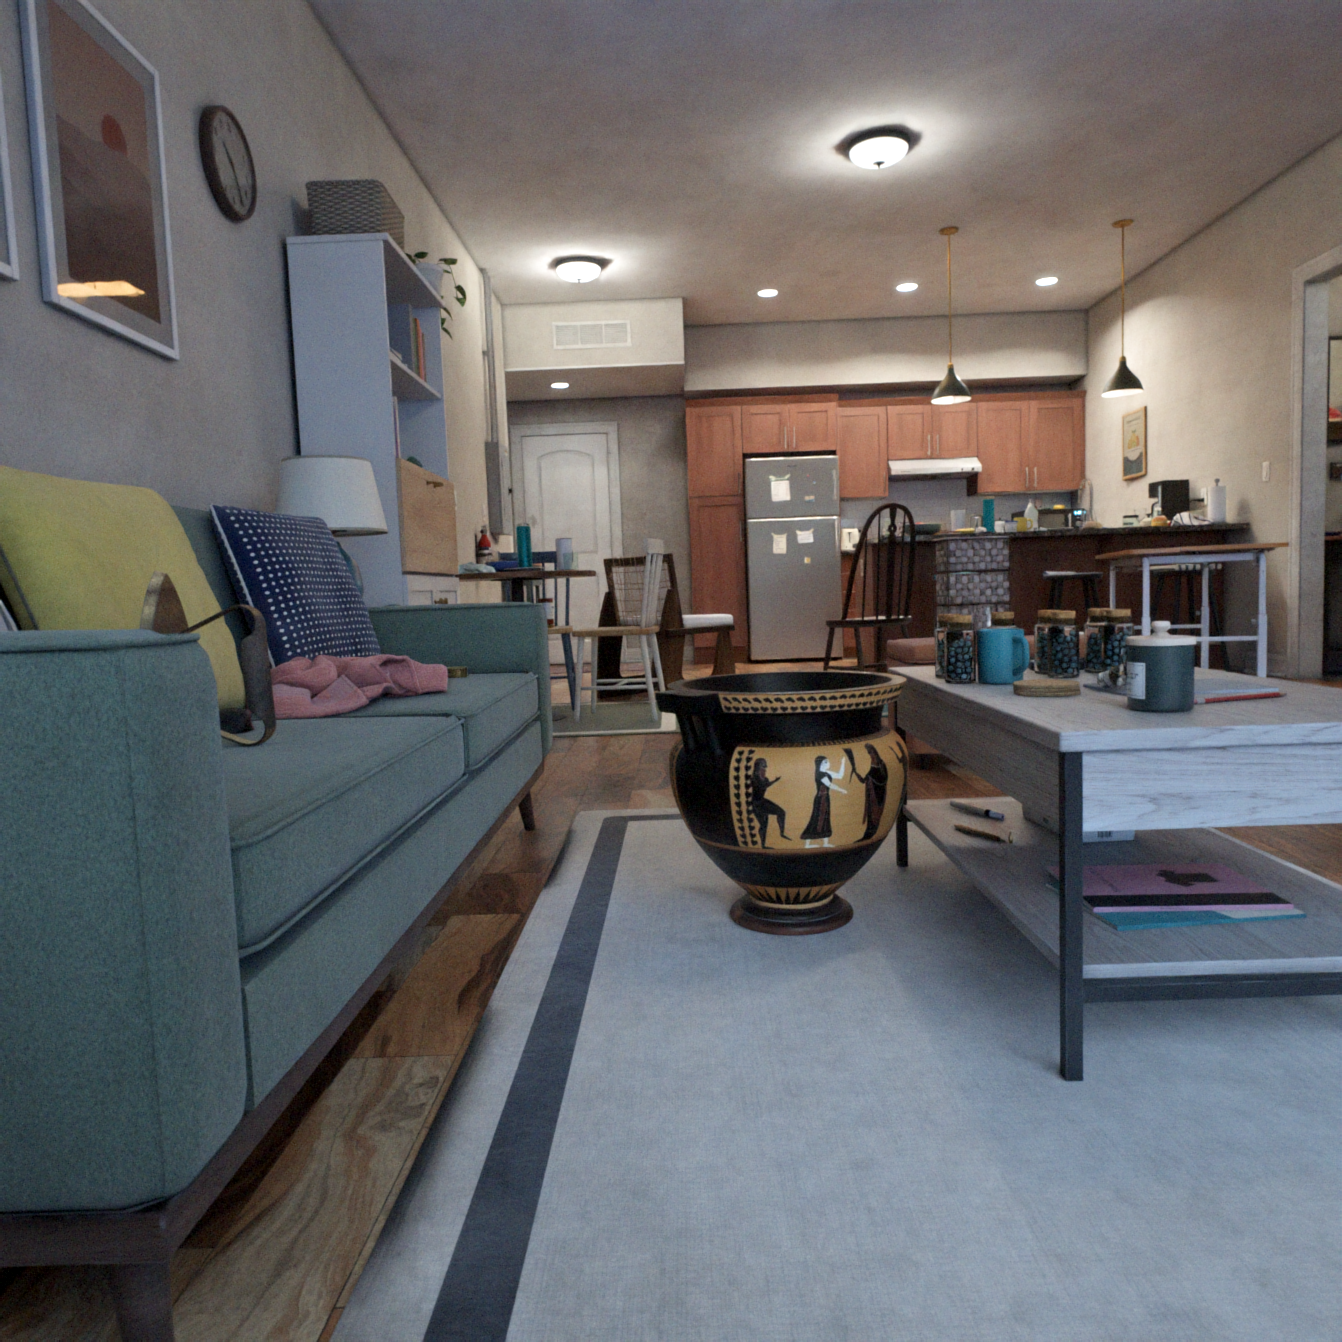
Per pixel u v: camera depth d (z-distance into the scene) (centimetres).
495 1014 149.3
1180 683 130.6
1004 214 606.6
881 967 161.9
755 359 836.5
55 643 66.9
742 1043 136.7
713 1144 112.1
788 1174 105.9
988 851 177.3
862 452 848.0
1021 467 846.7
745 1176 105.8
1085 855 172.4
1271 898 142.4
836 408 816.4
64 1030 68.3
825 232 625.9
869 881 209.1
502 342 755.4
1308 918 137.4
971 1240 94.2
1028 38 409.7
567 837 256.5
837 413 816.7
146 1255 72.7
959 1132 112.7
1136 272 733.3
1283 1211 96.7
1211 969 123.7
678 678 569.8
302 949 95.4
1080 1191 101.1
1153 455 724.2
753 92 445.8
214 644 165.7
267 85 326.1
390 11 374.3
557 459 883.1
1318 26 408.9
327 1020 100.8
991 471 848.1
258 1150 115.0
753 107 459.7
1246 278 599.0
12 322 196.0
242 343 300.1
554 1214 100.5
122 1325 76.7
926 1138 111.7
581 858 235.7
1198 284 653.8
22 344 198.7
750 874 175.6
